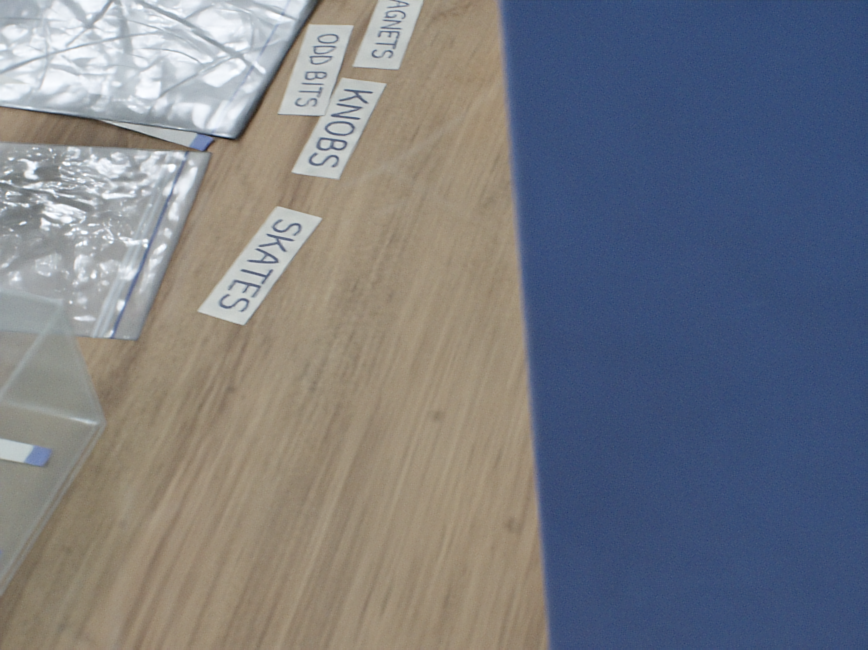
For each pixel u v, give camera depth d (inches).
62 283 21.76
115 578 18.50
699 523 9.57
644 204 7.94
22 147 23.73
